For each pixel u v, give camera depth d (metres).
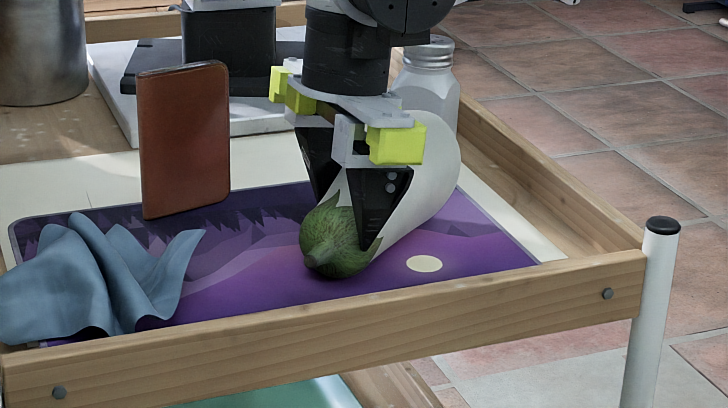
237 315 0.748
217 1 1.044
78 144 0.987
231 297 0.767
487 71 3.610
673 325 2.328
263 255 0.819
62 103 1.068
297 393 1.233
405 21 0.668
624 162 3.027
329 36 0.734
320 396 1.229
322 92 0.743
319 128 0.810
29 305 0.711
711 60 3.767
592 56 3.765
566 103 3.389
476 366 2.178
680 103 3.417
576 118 3.288
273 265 0.807
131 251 0.795
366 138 0.717
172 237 0.838
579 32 3.989
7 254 0.815
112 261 0.727
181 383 0.689
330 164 0.822
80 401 0.669
